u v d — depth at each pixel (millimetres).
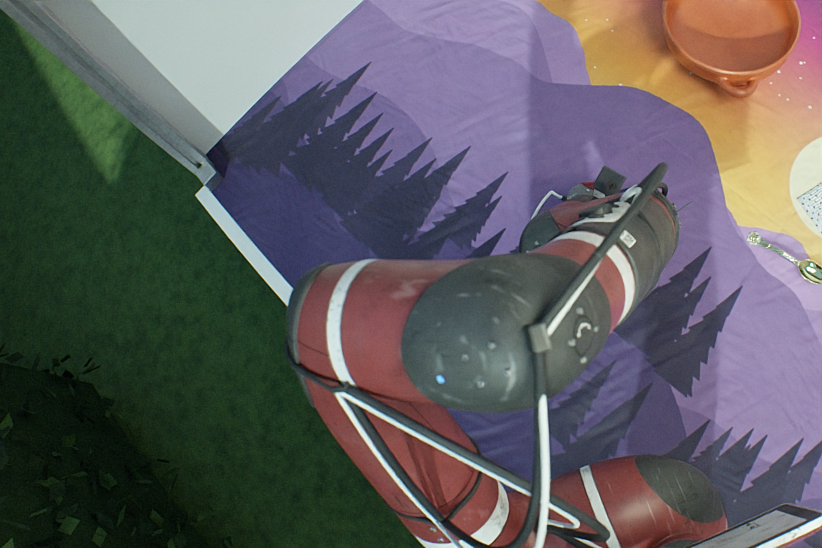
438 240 1220
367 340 449
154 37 1020
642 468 737
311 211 1246
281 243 1222
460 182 1261
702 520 734
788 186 1245
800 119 1295
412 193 1255
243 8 1159
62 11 830
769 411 1095
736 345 1139
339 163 1282
